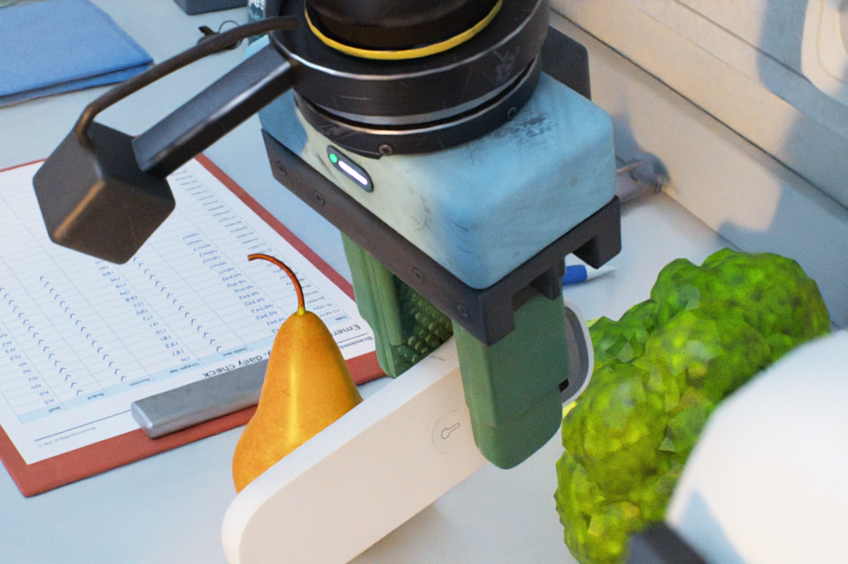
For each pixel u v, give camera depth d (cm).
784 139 88.6
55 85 108.4
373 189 40.0
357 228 42.6
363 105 36.8
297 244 90.8
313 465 44.6
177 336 82.2
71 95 108.7
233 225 92.5
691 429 59.9
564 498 63.4
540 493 72.4
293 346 64.8
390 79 36.0
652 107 96.9
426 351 50.0
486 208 37.0
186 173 98.0
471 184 37.2
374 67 37.0
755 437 11.9
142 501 71.3
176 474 73.0
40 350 80.8
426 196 37.8
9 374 78.8
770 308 61.6
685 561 11.6
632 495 61.7
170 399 75.8
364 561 68.2
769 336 61.8
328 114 38.3
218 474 73.1
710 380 59.7
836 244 83.5
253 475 65.8
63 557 67.8
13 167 98.4
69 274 87.3
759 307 61.6
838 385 11.9
